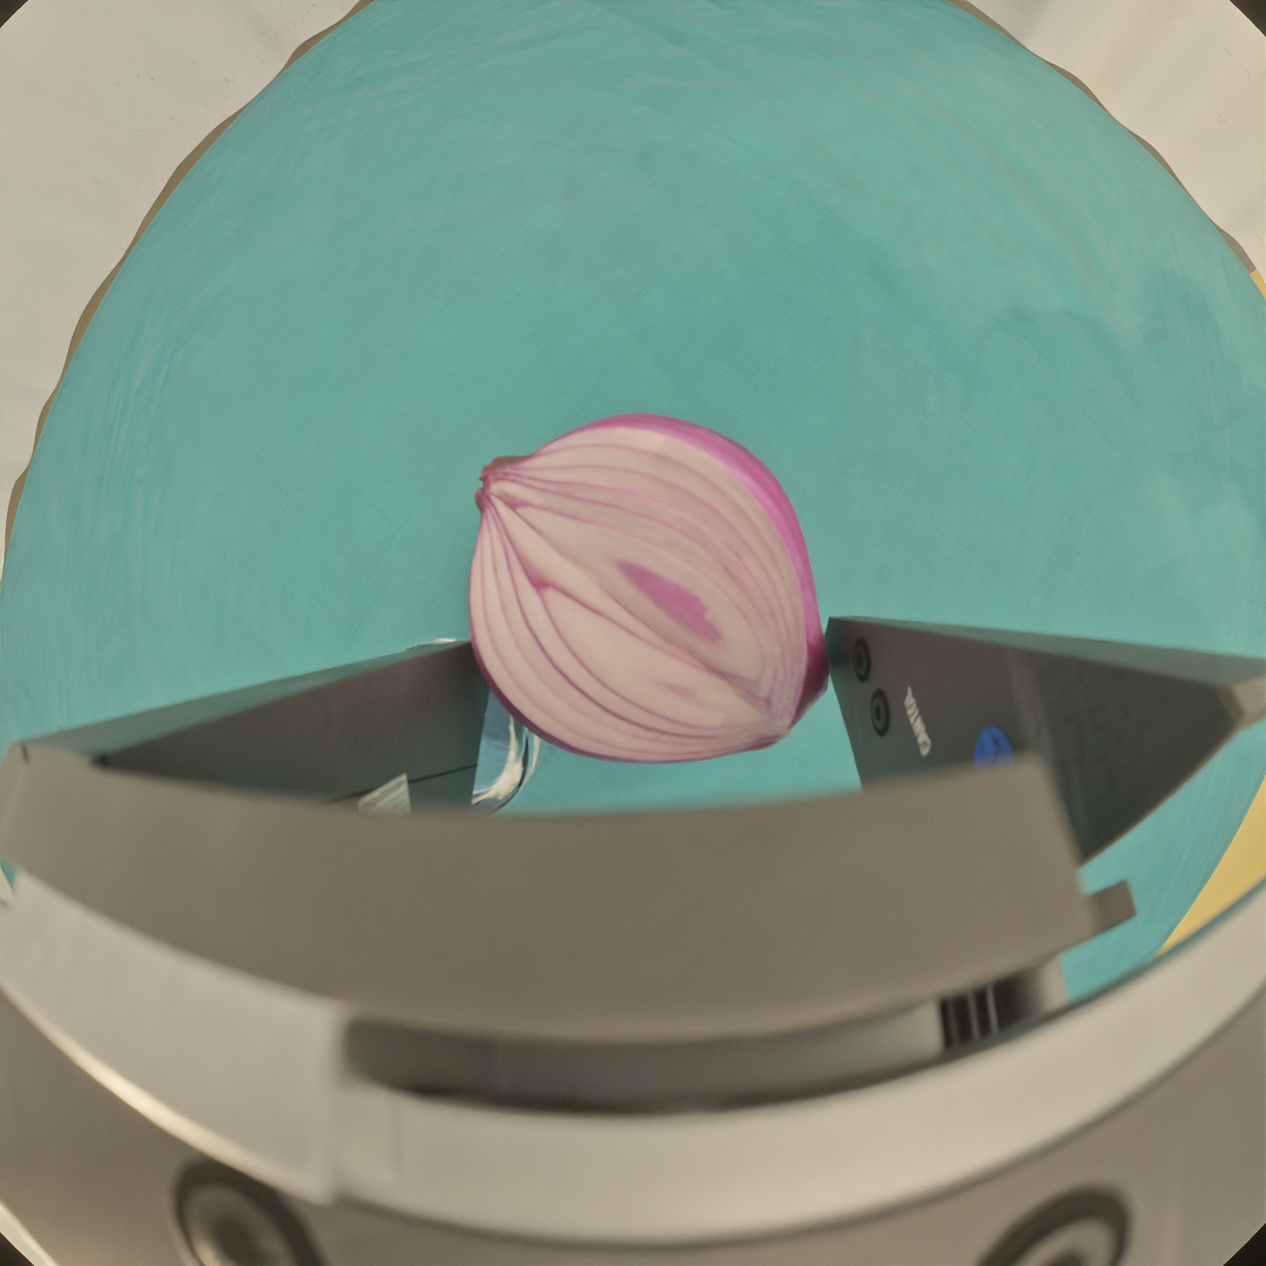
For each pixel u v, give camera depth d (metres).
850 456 0.202
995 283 0.186
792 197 0.192
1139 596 0.193
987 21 0.277
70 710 0.255
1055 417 0.190
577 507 0.101
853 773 0.213
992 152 0.175
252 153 0.208
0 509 0.244
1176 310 0.170
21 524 0.251
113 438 0.233
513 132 0.198
